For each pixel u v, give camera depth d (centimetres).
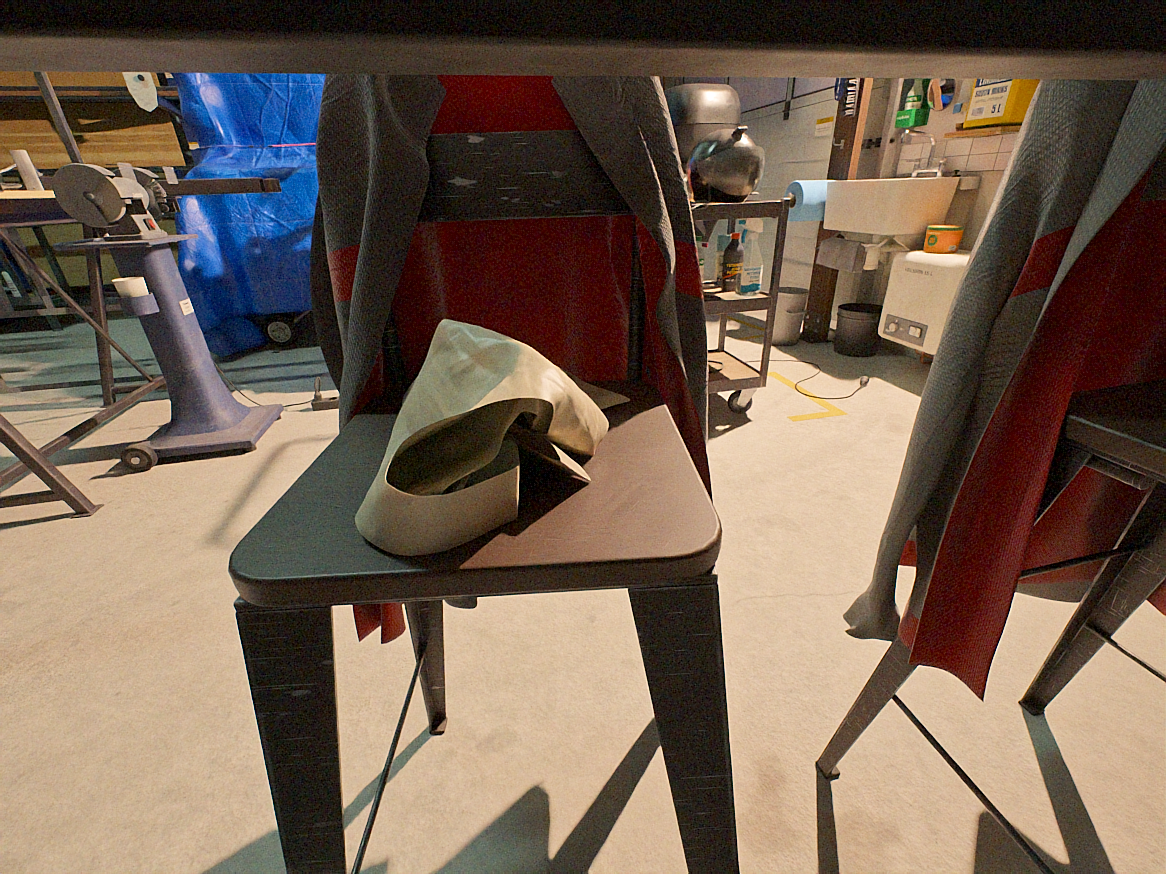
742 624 109.8
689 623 33.0
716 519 33.2
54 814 79.8
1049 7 12.2
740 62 12.2
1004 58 12.8
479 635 109.3
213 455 190.6
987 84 197.5
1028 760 82.6
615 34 10.5
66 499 153.7
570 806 78.5
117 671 103.8
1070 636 80.4
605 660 102.6
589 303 62.8
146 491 168.4
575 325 65.4
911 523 57.6
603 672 100.0
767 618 111.1
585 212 53.6
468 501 30.1
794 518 143.7
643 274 51.9
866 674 97.8
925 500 56.1
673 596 32.2
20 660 107.1
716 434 193.4
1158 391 50.0
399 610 66.0
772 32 11.2
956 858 71.0
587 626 110.7
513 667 101.7
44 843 76.2
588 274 61.5
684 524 32.8
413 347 58.1
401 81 47.6
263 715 33.9
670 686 34.7
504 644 107.0
